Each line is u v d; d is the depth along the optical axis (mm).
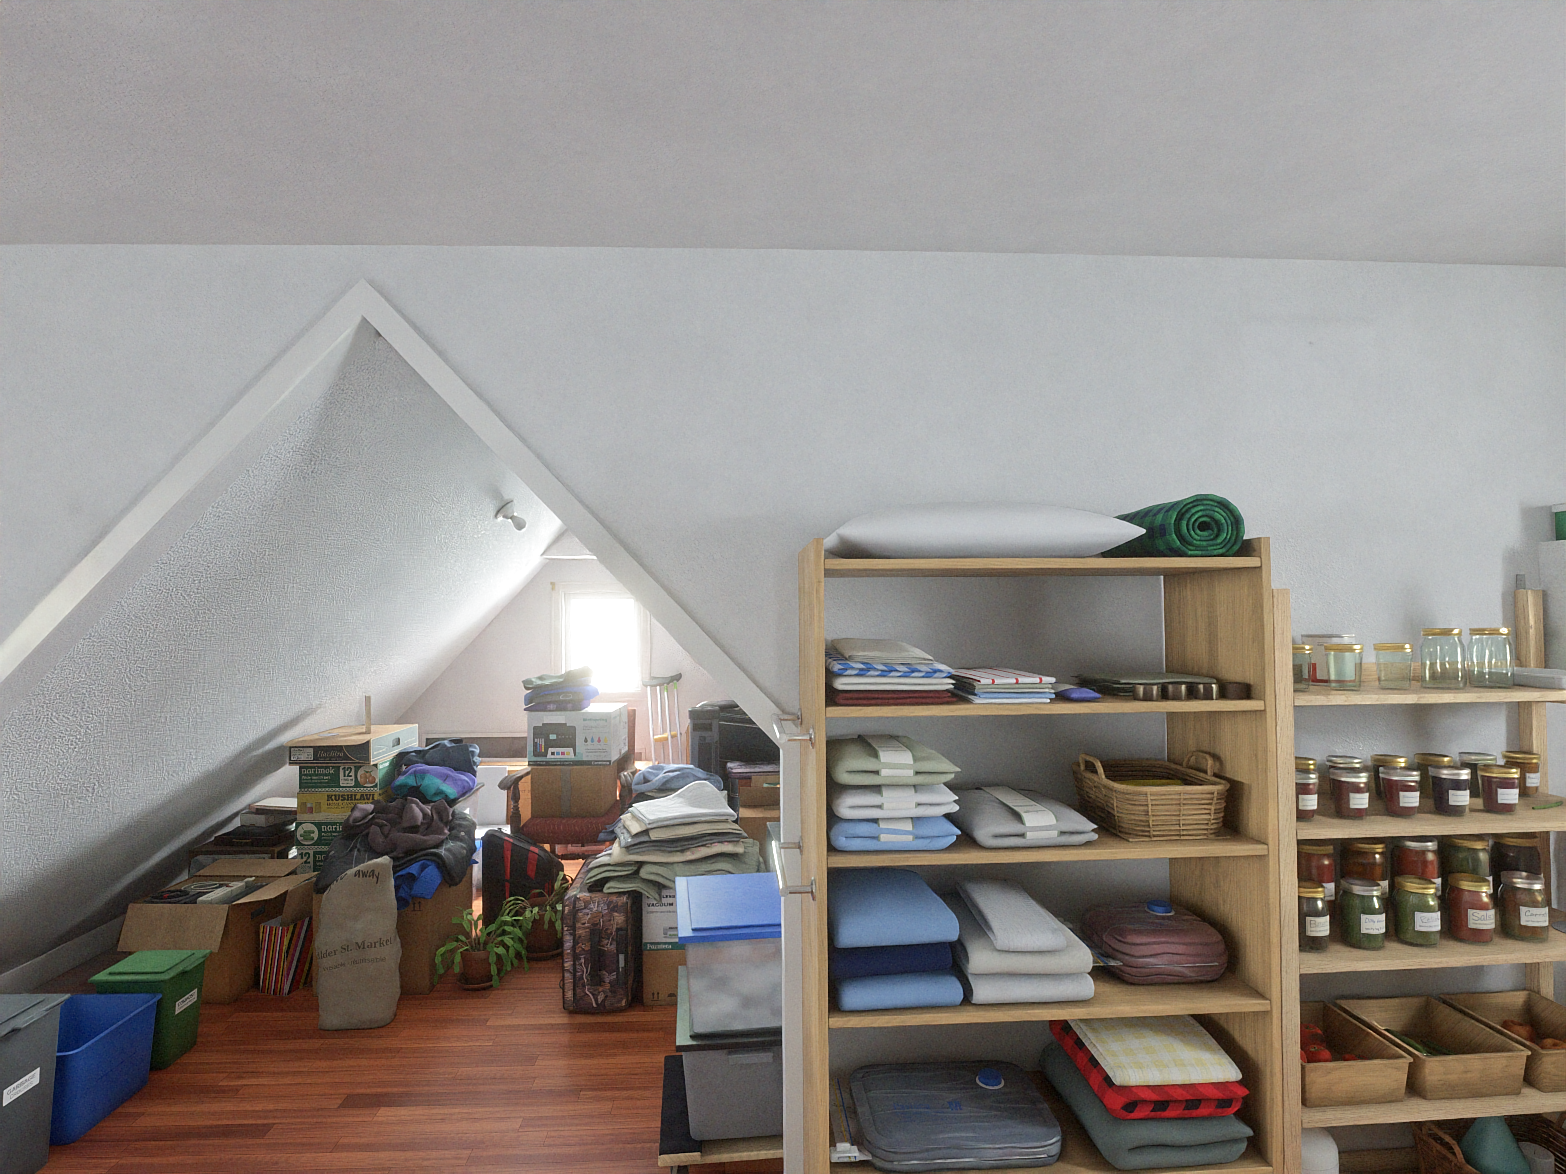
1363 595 2003
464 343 1915
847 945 1536
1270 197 1719
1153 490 1986
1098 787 1727
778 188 1678
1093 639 1965
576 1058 2716
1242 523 1612
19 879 2615
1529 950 1678
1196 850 1570
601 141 1503
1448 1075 1674
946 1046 1915
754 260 1956
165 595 2099
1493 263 2044
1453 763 2000
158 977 2619
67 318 1871
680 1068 2381
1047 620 1961
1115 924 1708
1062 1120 1717
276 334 1894
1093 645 1965
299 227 1818
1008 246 1952
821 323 1959
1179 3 1164
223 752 3232
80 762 2379
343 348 1932
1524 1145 1840
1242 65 1298
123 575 1899
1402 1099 1672
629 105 1397
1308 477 2007
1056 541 1603
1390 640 2003
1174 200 1732
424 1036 2860
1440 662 1991
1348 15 1184
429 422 2560
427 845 3286
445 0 1148
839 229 1860
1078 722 1957
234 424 1870
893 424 1959
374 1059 2709
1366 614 2002
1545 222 1823
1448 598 2014
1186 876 1868
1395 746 1994
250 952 3223
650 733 5002
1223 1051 1622
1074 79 1334
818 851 1532
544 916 3503
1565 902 2003
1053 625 1962
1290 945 1636
